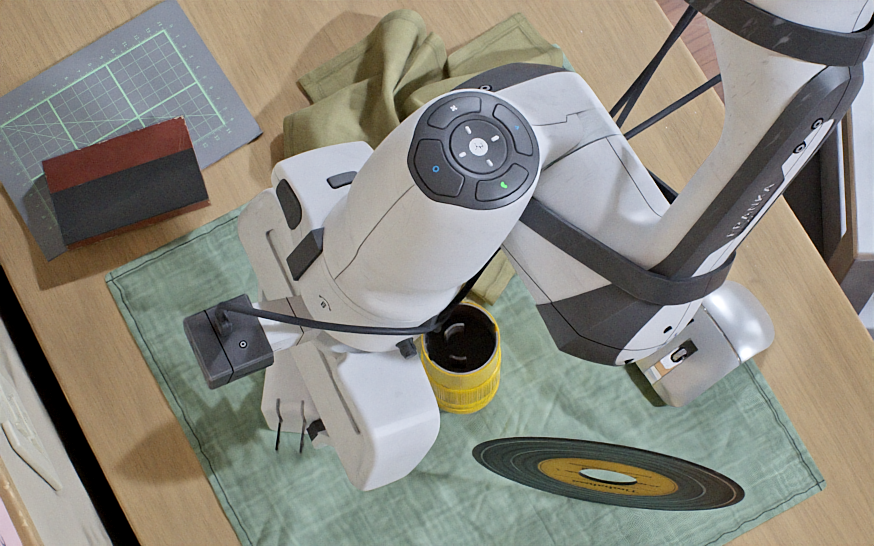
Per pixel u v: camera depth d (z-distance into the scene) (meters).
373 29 1.378
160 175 1.330
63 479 1.188
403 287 1.053
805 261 1.327
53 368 1.309
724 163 0.984
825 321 1.314
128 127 1.360
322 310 1.106
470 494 1.277
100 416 1.297
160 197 1.325
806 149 0.982
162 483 1.282
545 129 1.034
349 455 1.182
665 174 1.348
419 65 1.342
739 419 1.291
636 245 1.041
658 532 1.268
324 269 1.087
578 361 1.305
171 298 1.322
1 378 1.075
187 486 1.282
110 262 1.332
